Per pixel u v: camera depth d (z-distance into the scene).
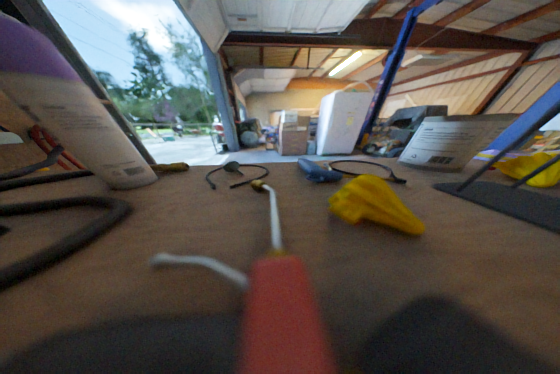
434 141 0.251
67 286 0.084
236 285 0.069
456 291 0.078
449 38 3.663
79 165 0.572
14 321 0.069
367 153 3.695
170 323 0.053
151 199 0.184
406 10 3.173
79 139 0.163
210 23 2.318
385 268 0.092
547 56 3.821
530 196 0.168
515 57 4.294
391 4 3.129
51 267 0.096
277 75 5.389
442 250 0.104
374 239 0.115
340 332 0.064
